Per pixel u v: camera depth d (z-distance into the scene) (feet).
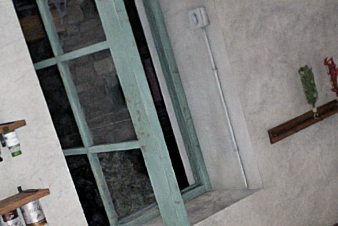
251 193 11.289
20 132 8.739
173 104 11.966
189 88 11.786
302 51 11.873
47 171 8.982
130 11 31.824
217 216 10.789
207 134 11.890
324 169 12.301
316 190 12.186
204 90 11.535
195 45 11.274
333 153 12.438
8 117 8.637
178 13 11.285
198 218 10.792
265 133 11.388
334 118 12.431
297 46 11.795
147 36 12.059
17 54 8.692
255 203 11.279
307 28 11.933
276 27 11.478
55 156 9.047
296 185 11.872
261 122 11.327
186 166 12.647
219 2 10.699
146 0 11.520
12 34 8.645
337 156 12.509
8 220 8.245
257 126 11.274
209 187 12.301
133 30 32.192
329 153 12.371
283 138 11.557
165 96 12.326
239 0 10.956
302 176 11.959
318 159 12.199
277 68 11.520
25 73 8.763
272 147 11.494
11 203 8.161
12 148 8.679
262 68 11.309
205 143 12.014
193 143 12.052
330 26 12.293
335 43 12.388
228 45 10.836
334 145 12.450
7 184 8.649
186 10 11.127
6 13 8.589
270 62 11.417
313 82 11.605
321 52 12.168
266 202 11.434
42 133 8.926
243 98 11.069
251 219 11.236
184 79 11.790
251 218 11.235
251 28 11.130
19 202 8.184
